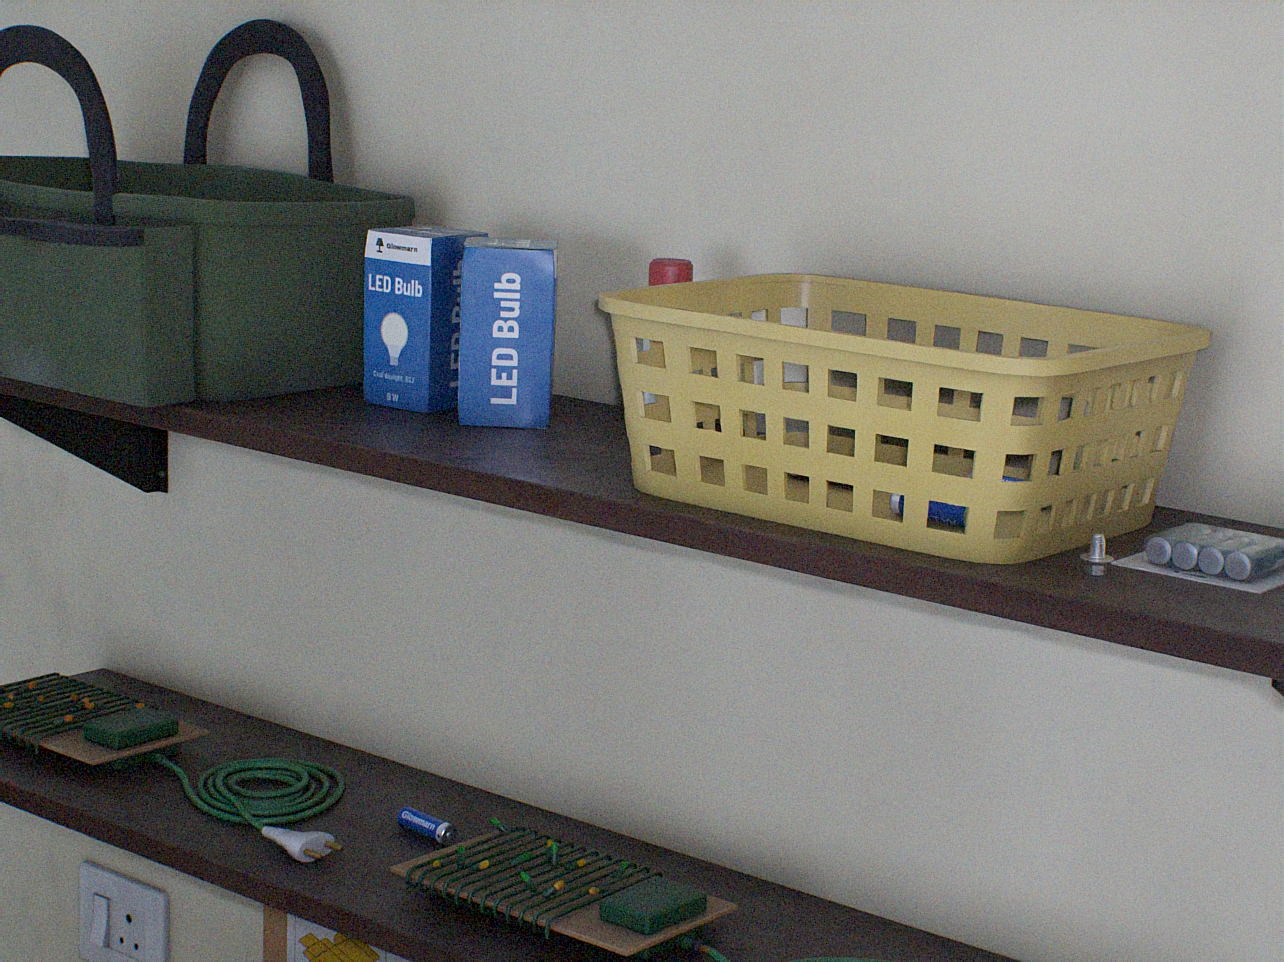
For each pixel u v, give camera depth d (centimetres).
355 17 183.1
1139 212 145.2
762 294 155.1
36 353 168.7
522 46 173.3
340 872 166.9
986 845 157.5
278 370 168.9
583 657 177.0
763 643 166.7
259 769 185.4
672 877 168.6
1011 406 127.1
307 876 165.9
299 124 188.3
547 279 159.9
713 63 163.2
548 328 160.6
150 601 206.5
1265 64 139.1
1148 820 149.9
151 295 161.4
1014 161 150.0
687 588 170.2
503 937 157.0
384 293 166.1
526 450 154.8
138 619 207.8
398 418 163.6
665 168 166.8
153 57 197.7
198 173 191.8
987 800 157.0
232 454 197.8
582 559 175.9
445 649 185.6
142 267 160.7
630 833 176.3
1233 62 140.3
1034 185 149.3
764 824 168.6
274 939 200.4
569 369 174.4
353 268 172.6
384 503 187.7
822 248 159.6
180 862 170.3
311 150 183.9
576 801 179.2
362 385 175.4
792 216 160.8
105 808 177.1
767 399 136.3
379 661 190.2
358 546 190.1
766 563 135.4
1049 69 147.7
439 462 150.2
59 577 213.9
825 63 157.7
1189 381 144.6
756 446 137.5
